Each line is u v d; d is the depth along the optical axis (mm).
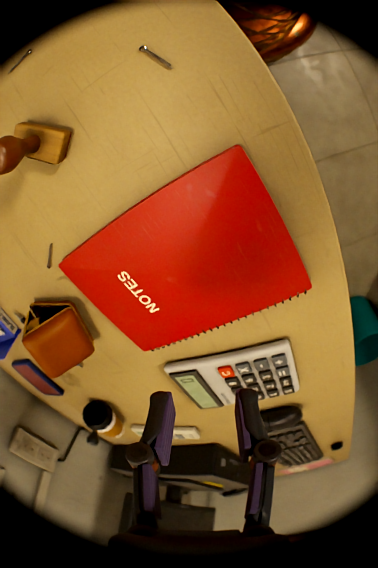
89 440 490
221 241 220
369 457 723
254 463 105
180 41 132
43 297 302
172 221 214
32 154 176
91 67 145
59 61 138
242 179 187
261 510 75
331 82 623
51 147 173
